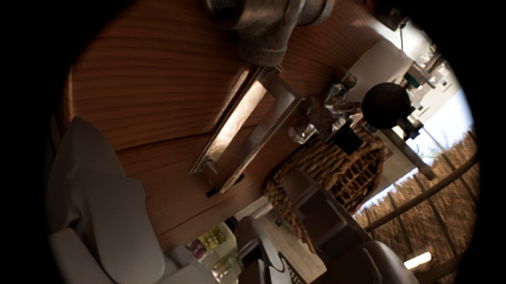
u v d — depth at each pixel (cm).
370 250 6.4
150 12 6.5
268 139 15.8
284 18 7.9
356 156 46.3
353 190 60.0
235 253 200.4
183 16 7.6
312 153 46.6
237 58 11.9
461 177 298.7
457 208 294.4
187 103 12.2
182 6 7.2
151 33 7.3
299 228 52.5
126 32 6.5
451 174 301.7
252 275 11.4
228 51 11.0
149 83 9.2
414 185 401.0
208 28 8.9
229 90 13.9
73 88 6.6
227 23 7.0
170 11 7.0
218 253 242.6
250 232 14.6
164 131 12.7
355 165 54.0
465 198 284.7
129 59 7.6
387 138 359.0
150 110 10.6
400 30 28.3
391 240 392.0
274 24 8.1
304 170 46.6
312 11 8.5
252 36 8.6
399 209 375.5
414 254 326.1
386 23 17.2
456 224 284.8
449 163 332.1
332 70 23.4
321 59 19.3
